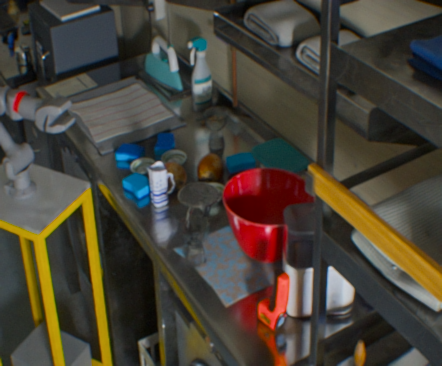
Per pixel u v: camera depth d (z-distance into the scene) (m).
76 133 2.845
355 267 1.519
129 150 2.652
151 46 3.516
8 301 3.668
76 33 3.351
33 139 3.714
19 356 2.960
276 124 2.623
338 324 1.921
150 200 2.440
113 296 3.002
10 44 4.118
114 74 3.261
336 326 1.916
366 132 1.680
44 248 2.493
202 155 2.650
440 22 1.538
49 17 3.391
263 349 1.868
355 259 1.518
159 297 2.372
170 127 2.814
